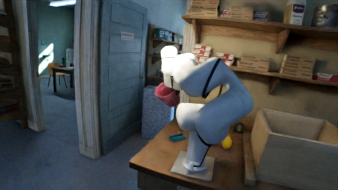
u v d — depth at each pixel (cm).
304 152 62.0
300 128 93.4
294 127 94.7
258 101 124.4
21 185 146.7
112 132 226.2
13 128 245.3
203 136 42.8
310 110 110.8
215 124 41.3
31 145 210.4
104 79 194.3
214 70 45.3
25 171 164.3
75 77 186.4
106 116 208.9
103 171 186.6
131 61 240.8
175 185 75.1
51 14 611.6
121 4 194.3
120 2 191.7
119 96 228.8
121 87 229.4
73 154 208.2
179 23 437.0
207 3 109.7
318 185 62.3
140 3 252.9
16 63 223.7
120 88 227.6
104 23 175.6
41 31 589.7
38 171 167.5
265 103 122.7
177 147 97.6
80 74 184.3
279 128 98.4
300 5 86.6
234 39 121.6
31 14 204.0
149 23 292.1
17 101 235.1
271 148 67.0
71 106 372.5
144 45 266.5
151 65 319.8
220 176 74.6
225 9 106.0
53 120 293.4
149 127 268.9
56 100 399.4
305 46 102.4
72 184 159.0
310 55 103.9
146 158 84.7
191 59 62.1
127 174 187.4
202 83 45.9
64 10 661.7
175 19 405.2
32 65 220.7
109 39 189.6
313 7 97.2
